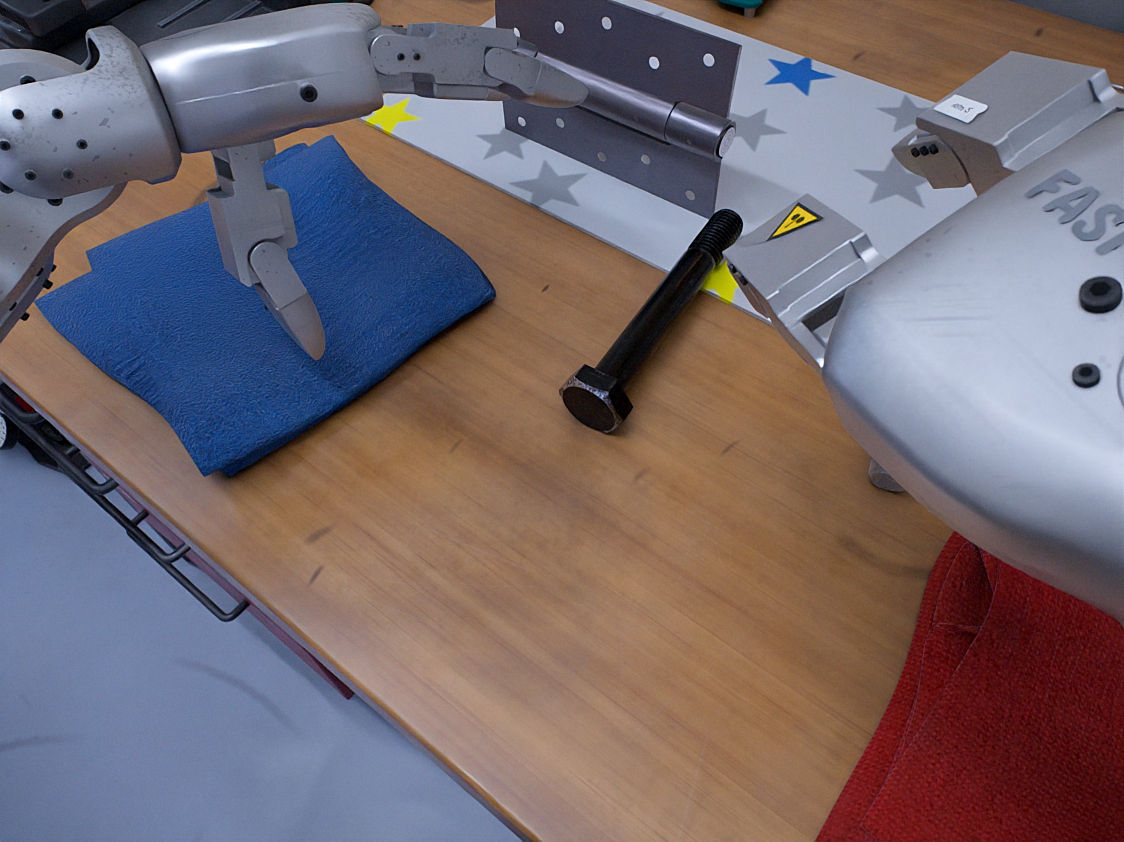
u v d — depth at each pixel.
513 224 0.491
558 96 0.359
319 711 1.252
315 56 0.298
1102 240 0.144
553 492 0.387
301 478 0.399
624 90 0.452
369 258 0.462
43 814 1.192
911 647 0.335
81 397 0.435
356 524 0.383
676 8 0.612
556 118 0.502
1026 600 0.317
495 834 1.144
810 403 0.407
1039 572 0.145
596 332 0.440
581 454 0.398
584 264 0.469
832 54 0.569
